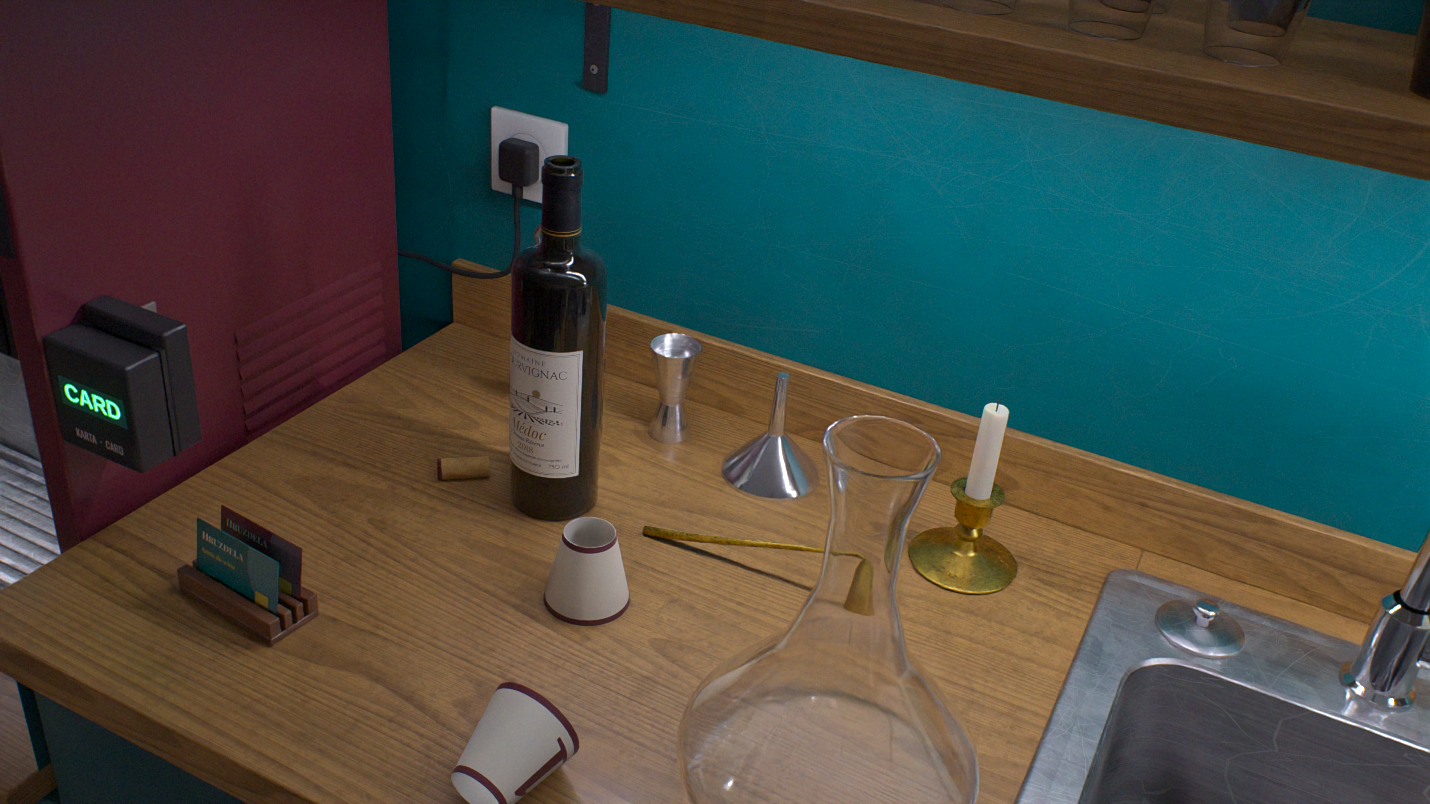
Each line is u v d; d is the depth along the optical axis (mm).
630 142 1181
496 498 1086
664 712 883
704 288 1212
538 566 1011
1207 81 712
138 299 998
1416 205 906
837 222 1119
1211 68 733
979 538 1042
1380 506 1006
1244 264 977
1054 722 901
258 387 1147
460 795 804
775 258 1163
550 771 798
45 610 919
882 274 1120
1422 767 921
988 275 1076
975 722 900
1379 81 741
